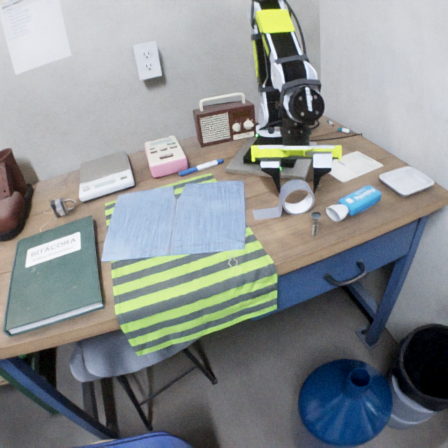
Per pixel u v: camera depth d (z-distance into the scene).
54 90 0.864
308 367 1.144
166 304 0.544
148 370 1.200
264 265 0.586
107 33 0.826
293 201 0.738
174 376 1.172
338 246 0.628
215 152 0.983
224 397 1.086
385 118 0.909
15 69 0.774
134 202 0.801
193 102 1.057
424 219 0.762
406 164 0.826
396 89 0.817
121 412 1.052
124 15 0.812
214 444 0.940
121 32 0.840
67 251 0.645
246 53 1.014
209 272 0.589
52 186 0.946
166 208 0.763
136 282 0.586
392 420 0.846
